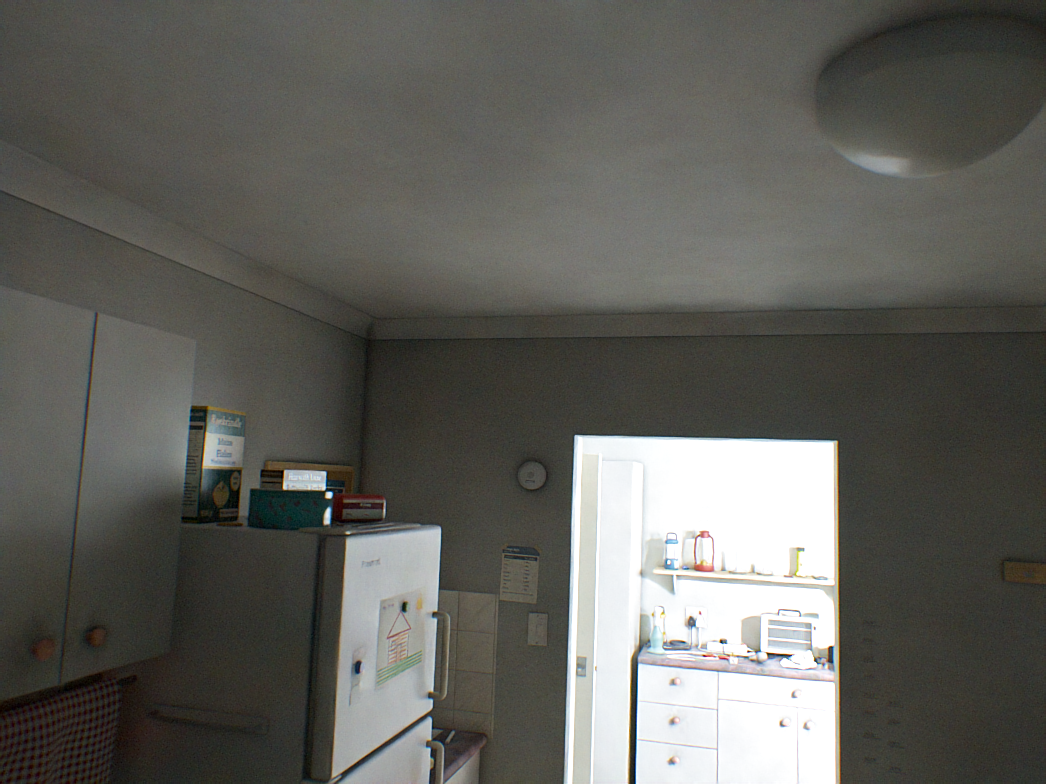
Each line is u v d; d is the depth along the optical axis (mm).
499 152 1599
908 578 2744
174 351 1771
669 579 5128
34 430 1423
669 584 5125
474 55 1238
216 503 2035
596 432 3091
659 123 1445
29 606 1415
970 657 2666
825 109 1243
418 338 3331
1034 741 2590
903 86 1128
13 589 1384
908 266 2279
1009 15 1084
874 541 2786
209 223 2130
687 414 3007
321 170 1729
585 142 1537
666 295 2731
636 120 1436
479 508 3179
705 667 4534
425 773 2225
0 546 1359
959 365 2781
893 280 2432
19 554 1395
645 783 4571
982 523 2704
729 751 4474
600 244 2183
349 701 1791
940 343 2805
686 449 5197
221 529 1850
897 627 2735
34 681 1426
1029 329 2732
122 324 1623
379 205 1938
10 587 1378
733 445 5122
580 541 3748
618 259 2320
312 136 1557
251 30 1192
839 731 2744
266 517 1878
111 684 1670
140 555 1675
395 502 3277
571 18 1130
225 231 2195
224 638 1813
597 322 3114
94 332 1556
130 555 1648
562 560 3066
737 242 2119
